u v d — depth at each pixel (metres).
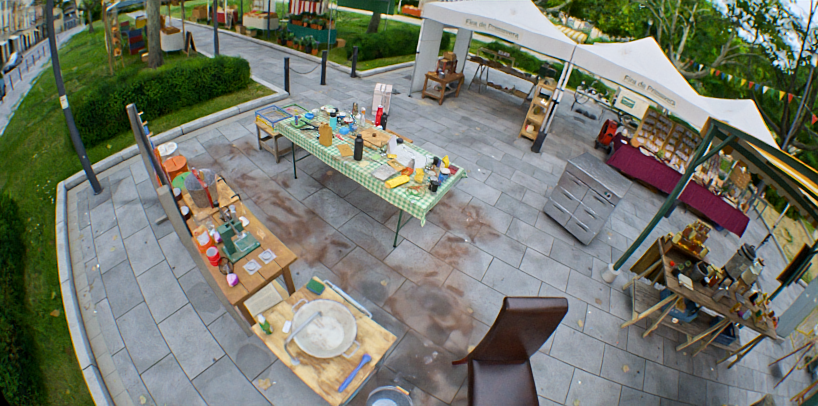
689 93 3.354
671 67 3.768
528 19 4.732
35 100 2.853
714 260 3.021
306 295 1.381
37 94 3.112
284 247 1.575
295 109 3.742
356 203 3.161
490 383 1.306
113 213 1.997
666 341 1.871
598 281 2.642
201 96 4.201
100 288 1.298
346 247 2.611
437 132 5.049
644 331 2.028
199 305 1.681
